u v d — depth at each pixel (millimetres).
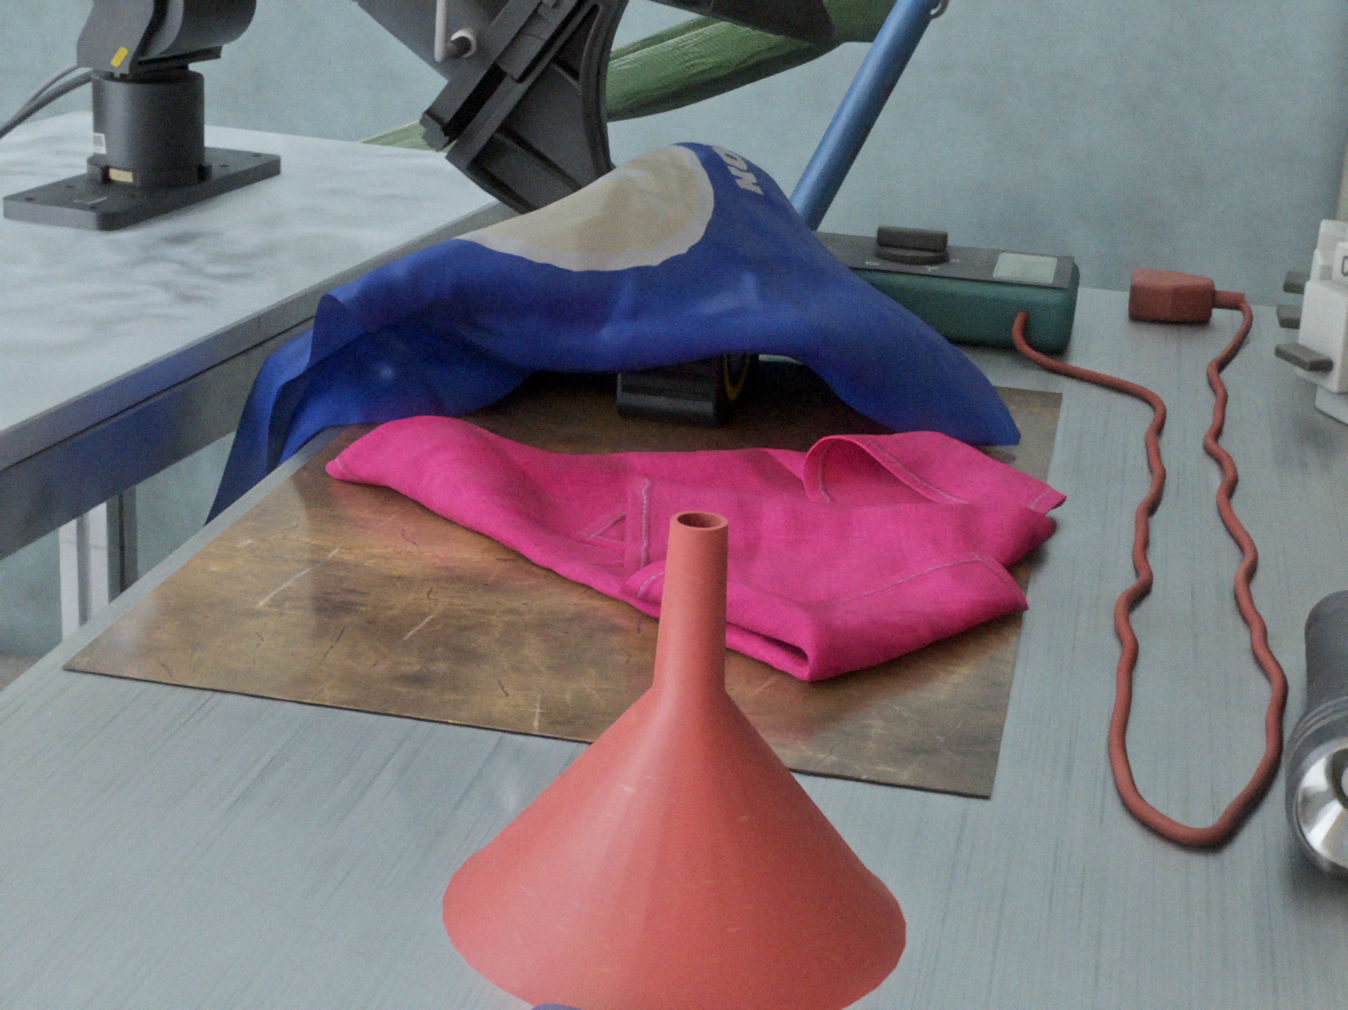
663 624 571
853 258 1183
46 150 1432
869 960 574
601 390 1048
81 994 546
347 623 770
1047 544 887
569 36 978
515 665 744
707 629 567
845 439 916
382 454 887
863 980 569
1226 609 831
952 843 645
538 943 561
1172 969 586
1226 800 681
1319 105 2285
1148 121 2324
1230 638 805
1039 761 700
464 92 981
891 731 711
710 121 2416
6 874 599
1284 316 1118
